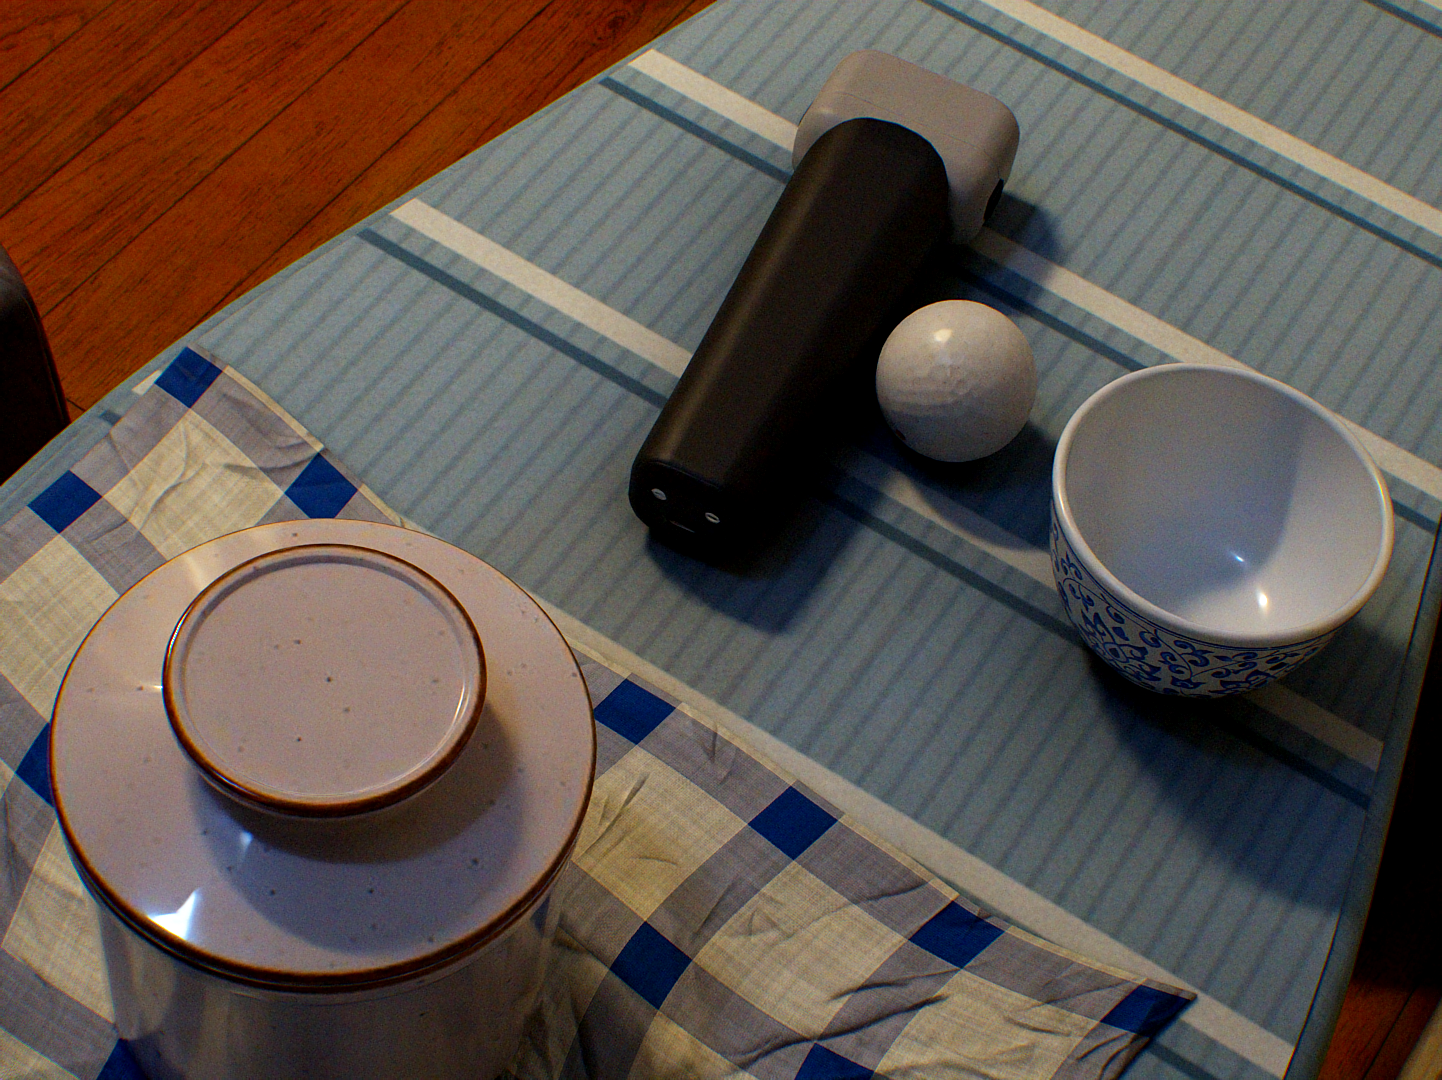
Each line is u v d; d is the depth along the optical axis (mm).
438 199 763
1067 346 759
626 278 754
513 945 552
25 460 986
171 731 523
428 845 532
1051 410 744
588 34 2073
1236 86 829
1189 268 782
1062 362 755
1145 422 693
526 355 734
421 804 536
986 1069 624
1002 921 647
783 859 650
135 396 710
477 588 573
